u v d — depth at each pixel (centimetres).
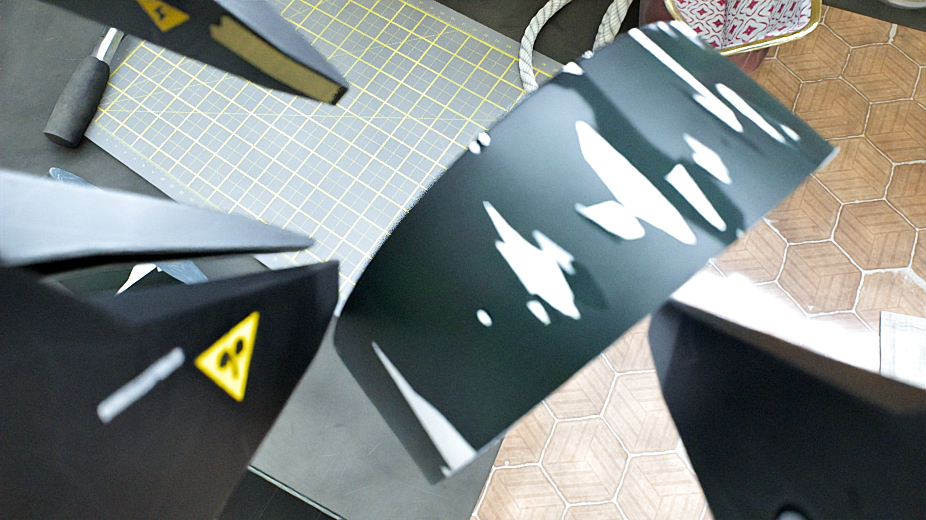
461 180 8.6
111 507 5.6
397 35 47.5
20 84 49.9
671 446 35.4
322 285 10.0
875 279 37.6
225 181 44.4
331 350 39.6
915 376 35.3
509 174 8.3
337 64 47.1
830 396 5.9
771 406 6.8
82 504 5.2
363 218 42.3
